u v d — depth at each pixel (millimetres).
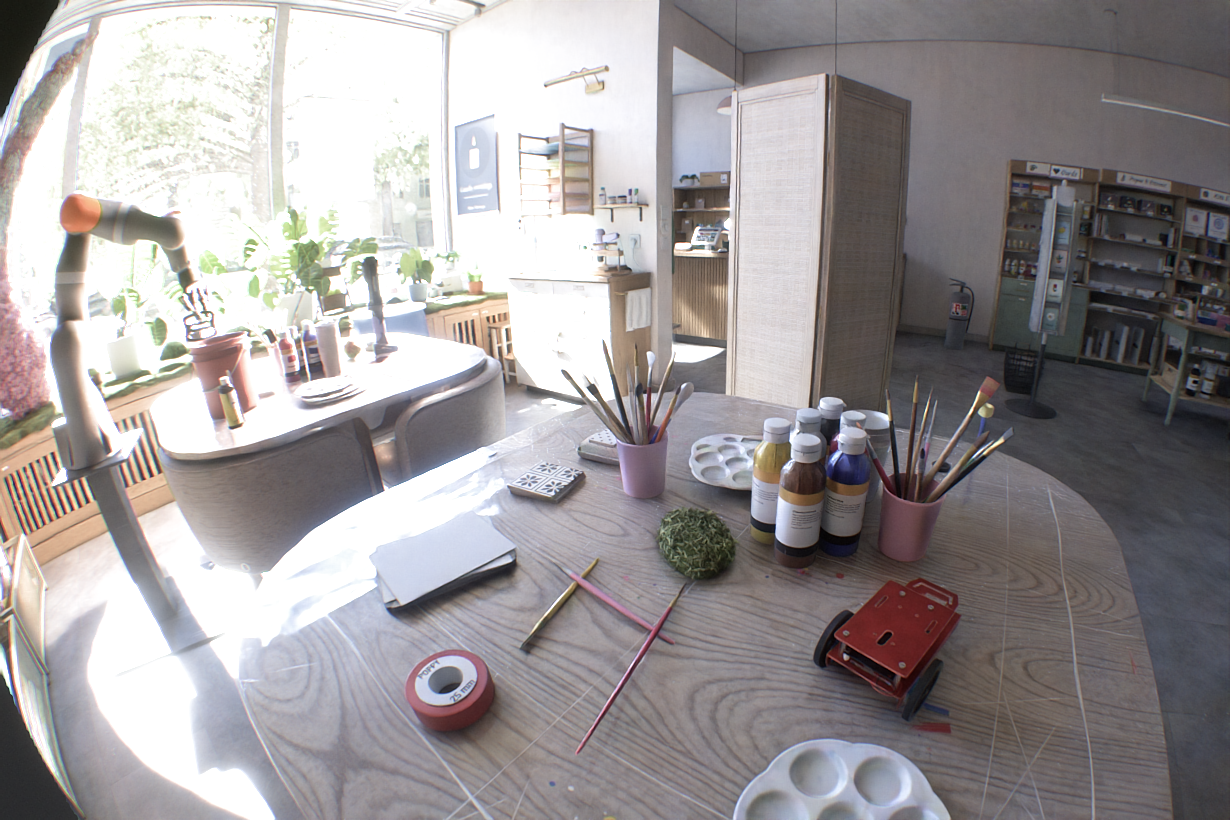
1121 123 3891
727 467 758
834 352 1828
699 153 6313
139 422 1476
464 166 3638
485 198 3617
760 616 492
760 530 610
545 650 433
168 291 1694
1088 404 3364
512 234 3608
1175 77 3384
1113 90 3810
